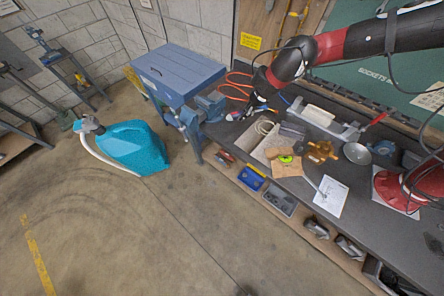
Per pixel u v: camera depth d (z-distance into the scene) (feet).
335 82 2.513
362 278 3.307
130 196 5.099
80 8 5.645
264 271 3.963
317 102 2.926
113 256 4.211
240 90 3.261
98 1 5.919
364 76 2.185
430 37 0.803
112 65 7.849
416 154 2.289
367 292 3.640
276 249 4.212
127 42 7.076
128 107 7.387
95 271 4.028
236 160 4.964
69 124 6.752
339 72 2.371
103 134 3.694
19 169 5.771
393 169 2.257
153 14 4.416
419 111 2.014
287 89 3.170
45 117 6.886
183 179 5.364
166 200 5.001
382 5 1.555
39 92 6.203
